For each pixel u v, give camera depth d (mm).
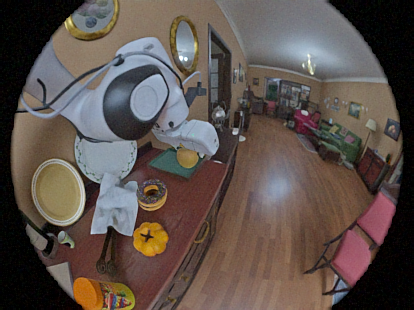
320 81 3811
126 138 118
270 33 1566
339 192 1216
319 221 935
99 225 243
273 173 1849
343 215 836
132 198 341
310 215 1053
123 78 87
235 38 2026
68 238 131
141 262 192
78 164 278
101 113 85
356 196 979
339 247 321
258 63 4680
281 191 1489
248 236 998
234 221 1169
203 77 1153
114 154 446
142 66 107
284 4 468
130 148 518
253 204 1351
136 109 108
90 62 221
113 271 136
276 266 662
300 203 1253
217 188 436
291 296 334
